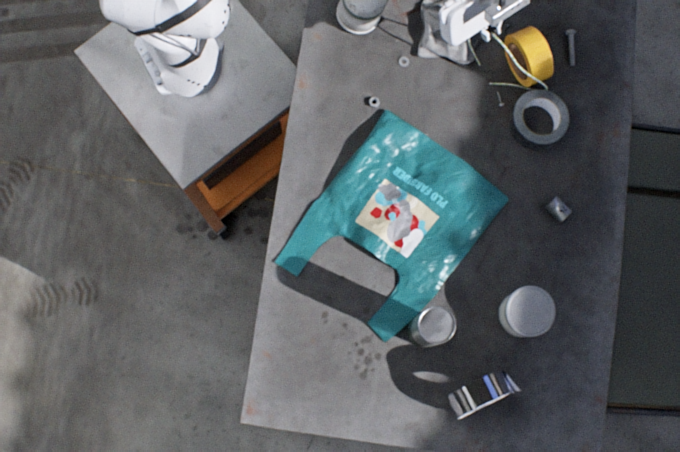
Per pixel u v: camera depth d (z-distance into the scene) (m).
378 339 1.586
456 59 1.669
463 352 1.583
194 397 2.385
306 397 1.566
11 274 2.440
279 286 1.601
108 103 2.534
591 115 1.666
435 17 1.659
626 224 2.383
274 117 1.847
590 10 1.707
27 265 2.445
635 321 2.334
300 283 1.602
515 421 1.561
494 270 1.610
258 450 2.361
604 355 1.584
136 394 2.384
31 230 2.463
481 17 1.450
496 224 1.626
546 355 1.583
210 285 2.441
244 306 2.432
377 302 1.598
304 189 1.634
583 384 1.574
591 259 1.616
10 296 2.429
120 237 2.463
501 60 1.684
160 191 2.488
